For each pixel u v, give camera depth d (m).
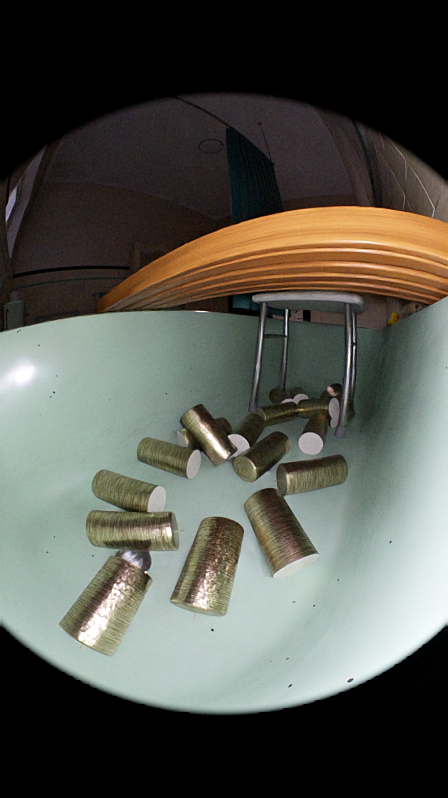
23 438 0.249
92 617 0.073
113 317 0.401
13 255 0.634
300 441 0.506
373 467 0.300
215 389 0.732
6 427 0.214
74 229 1.185
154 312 0.490
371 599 0.060
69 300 1.568
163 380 0.555
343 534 0.229
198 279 0.253
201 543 0.213
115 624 0.081
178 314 0.554
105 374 0.415
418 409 0.167
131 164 0.833
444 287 0.076
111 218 1.468
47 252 1.080
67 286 1.480
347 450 0.492
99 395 0.409
